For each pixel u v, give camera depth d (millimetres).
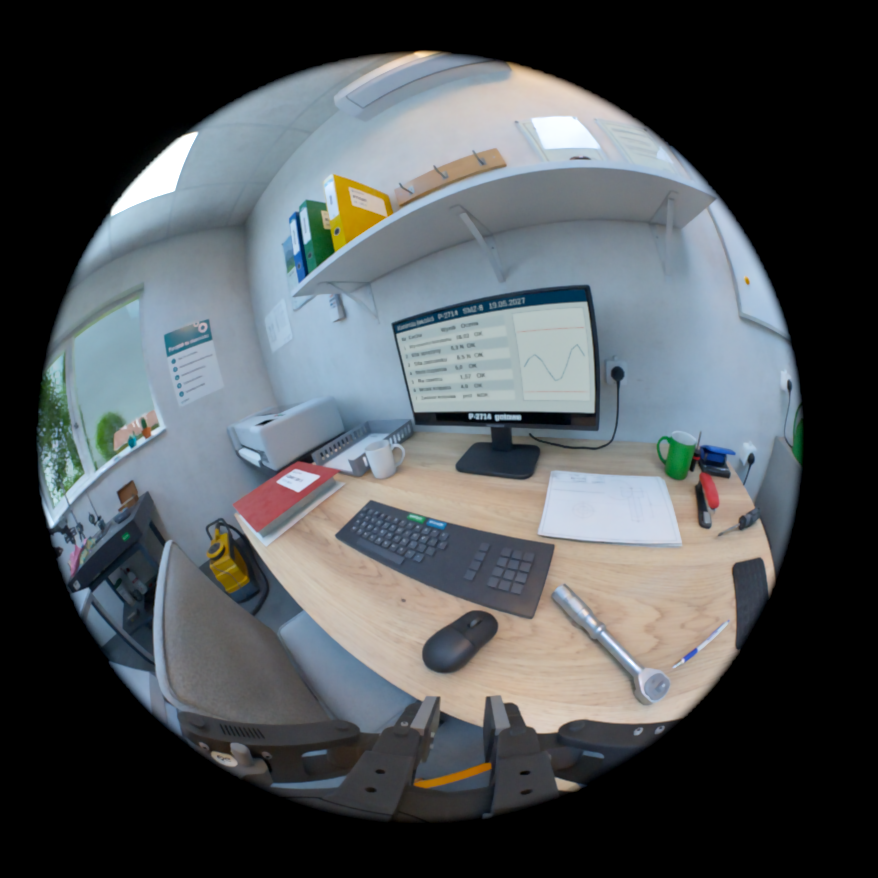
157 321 827
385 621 290
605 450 543
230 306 1338
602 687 103
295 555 453
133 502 670
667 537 232
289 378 1522
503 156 335
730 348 200
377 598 333
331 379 1238
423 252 630
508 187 269
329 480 721
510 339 491
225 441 1466
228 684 122
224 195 634
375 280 819
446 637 223
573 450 593
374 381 1061
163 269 701
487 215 402
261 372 1682
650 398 467
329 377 1241
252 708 112
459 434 885
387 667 216
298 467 801
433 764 225
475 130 290
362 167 549
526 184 248
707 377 305
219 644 194
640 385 476
